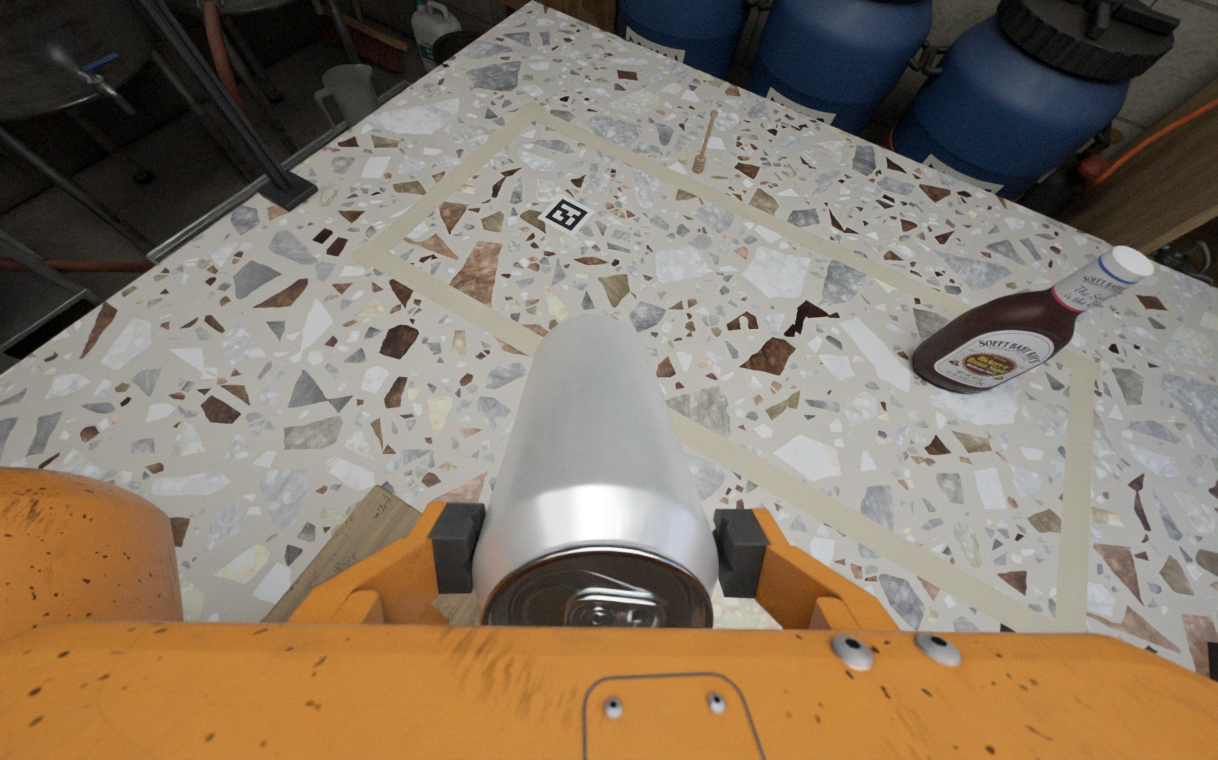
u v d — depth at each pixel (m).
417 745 0.053
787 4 0.992
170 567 0.161
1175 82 1.027
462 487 0.502
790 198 0.762
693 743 0.055
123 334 0.547
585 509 0.093
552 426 0.123
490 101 0.806
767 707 0.059
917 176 0.818
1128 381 0.652
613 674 0.063
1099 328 0.692
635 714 0.058
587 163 0.756
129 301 0.568
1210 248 1.208
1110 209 1.074
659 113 0.833
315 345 0.563
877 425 0.583
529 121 0.790
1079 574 0.520
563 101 0.824
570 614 0.099
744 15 1.140
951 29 1.151
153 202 1.568
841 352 0.630
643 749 0.054
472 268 0.638
